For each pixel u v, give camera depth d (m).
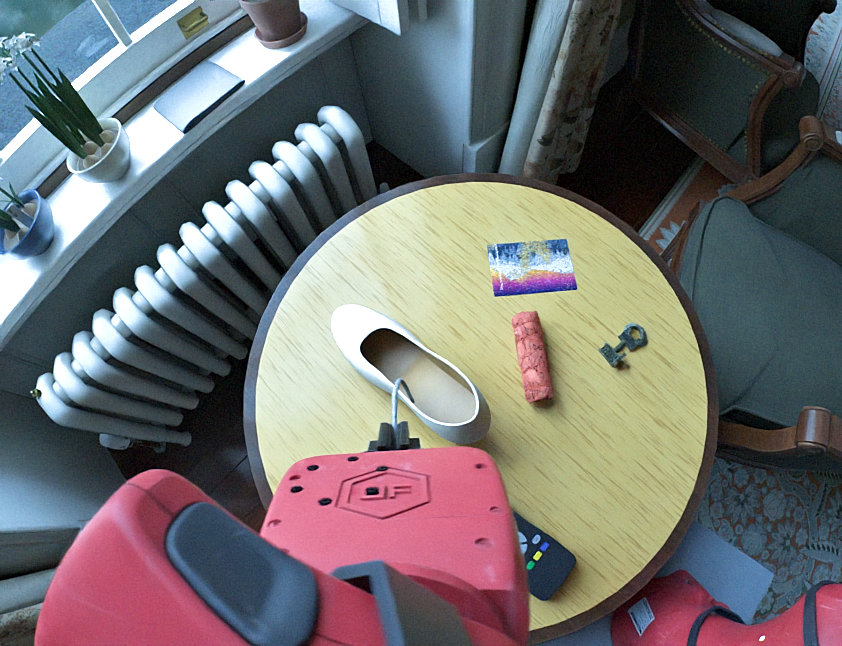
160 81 0.737
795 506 0.942
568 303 0.560
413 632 0.063
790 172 0.698
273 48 0.768
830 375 0.647
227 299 0.957
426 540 0.133
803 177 0.686
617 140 1.375
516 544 0.135
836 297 0.697
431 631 0.068
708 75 0.827
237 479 1.075
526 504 0.479
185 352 0.857
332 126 0.832
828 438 0.427
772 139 0.862
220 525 0.073
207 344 1.056
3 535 0.579
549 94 0.858
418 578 0.105
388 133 1.304
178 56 0.733
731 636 0.329
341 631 0.068
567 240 0.592
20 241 0.567
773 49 0.656
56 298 0.854
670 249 1.076
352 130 0.826
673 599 0.481
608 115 1.415
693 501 0.462
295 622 0.063
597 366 0.529
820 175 0.655
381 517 0.147
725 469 1.000
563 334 0.546
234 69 0.758
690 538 0.572
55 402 0.666
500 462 0.498
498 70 0.891
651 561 0.443
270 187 0.786
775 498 0.957
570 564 0.429
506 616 0.114
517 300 0.566
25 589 0.583
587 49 0.812
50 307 0.853
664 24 0.843
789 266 0.726
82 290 0.908
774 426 0.670
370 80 1.132
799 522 0.925
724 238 0.767
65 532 0.748
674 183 1.308
